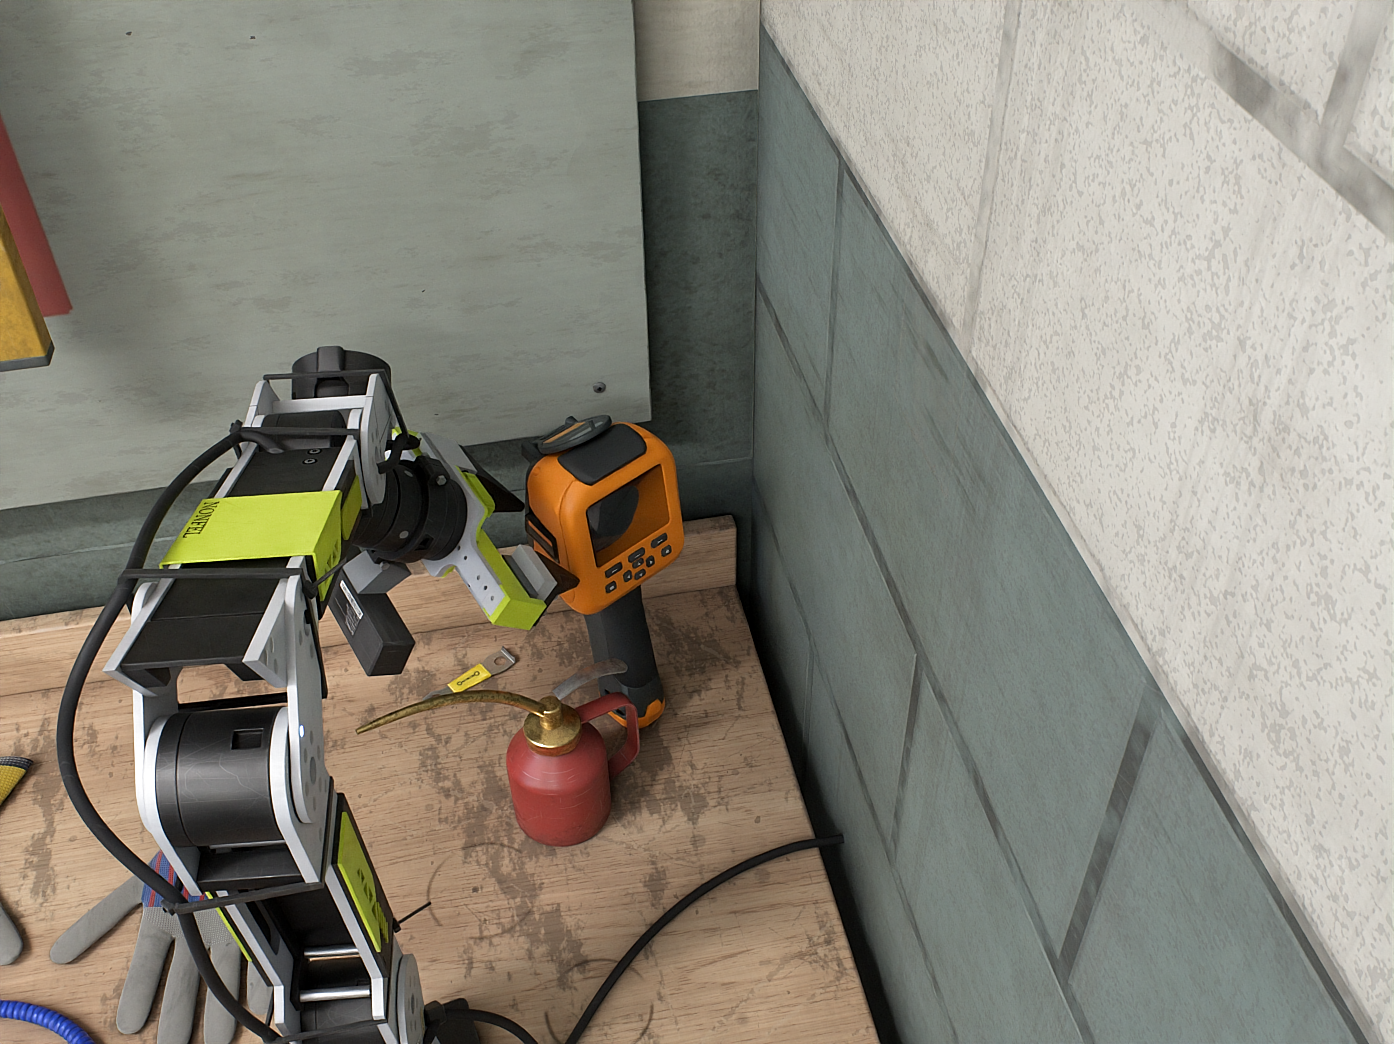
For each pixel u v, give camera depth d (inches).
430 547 34.30
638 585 39.52
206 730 22.24
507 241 37.18
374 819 40.98
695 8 35.32
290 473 28.07
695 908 38.54
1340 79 12.93
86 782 42.16
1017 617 23.58
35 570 43.16
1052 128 19.37
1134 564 18.82
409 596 45.36
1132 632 19.19
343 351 33.12
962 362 24.45
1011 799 25.22
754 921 38.20
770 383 41.25
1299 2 13.37
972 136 22.39
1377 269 12.82
